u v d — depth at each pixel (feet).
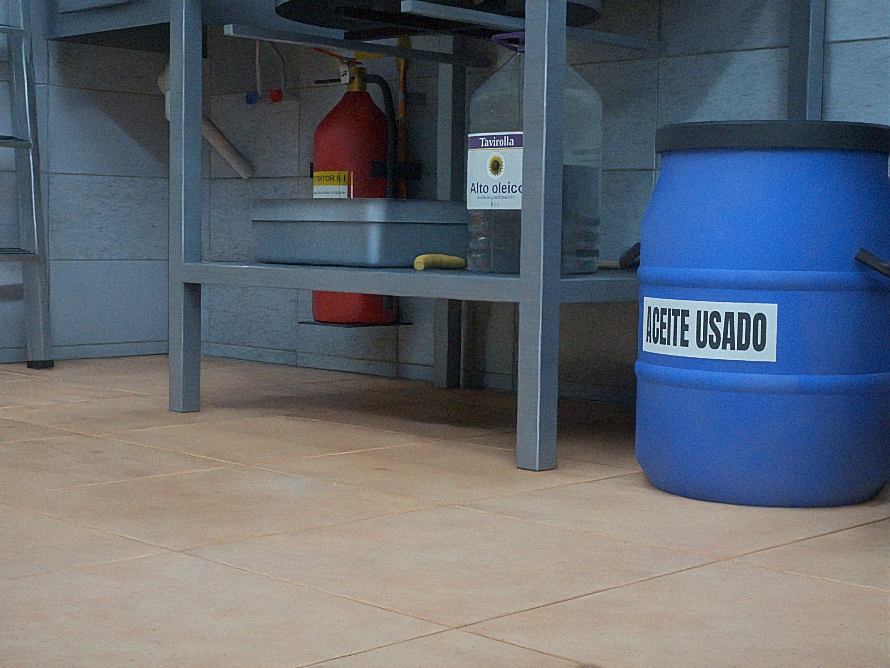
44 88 10.133
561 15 5.818
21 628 3.499
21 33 9.562
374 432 6.956
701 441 5.241
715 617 3.704
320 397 8.352
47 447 6.325
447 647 3.396
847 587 4.044
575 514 5.019
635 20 8.062
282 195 10.204
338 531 4.674
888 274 5.052
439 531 4.699
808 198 5.106
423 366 9.310
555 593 3.920
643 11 8.023
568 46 8.394
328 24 7.987
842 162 5.162
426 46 9.180
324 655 3.318
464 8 7.175
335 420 7.365
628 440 6.830
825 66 7.273
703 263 5.204
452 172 8.811
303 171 10.041
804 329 5.107
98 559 4.233
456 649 3.381
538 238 5.834
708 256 5.191
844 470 5.177
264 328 10.399
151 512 4.934
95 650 3.328
